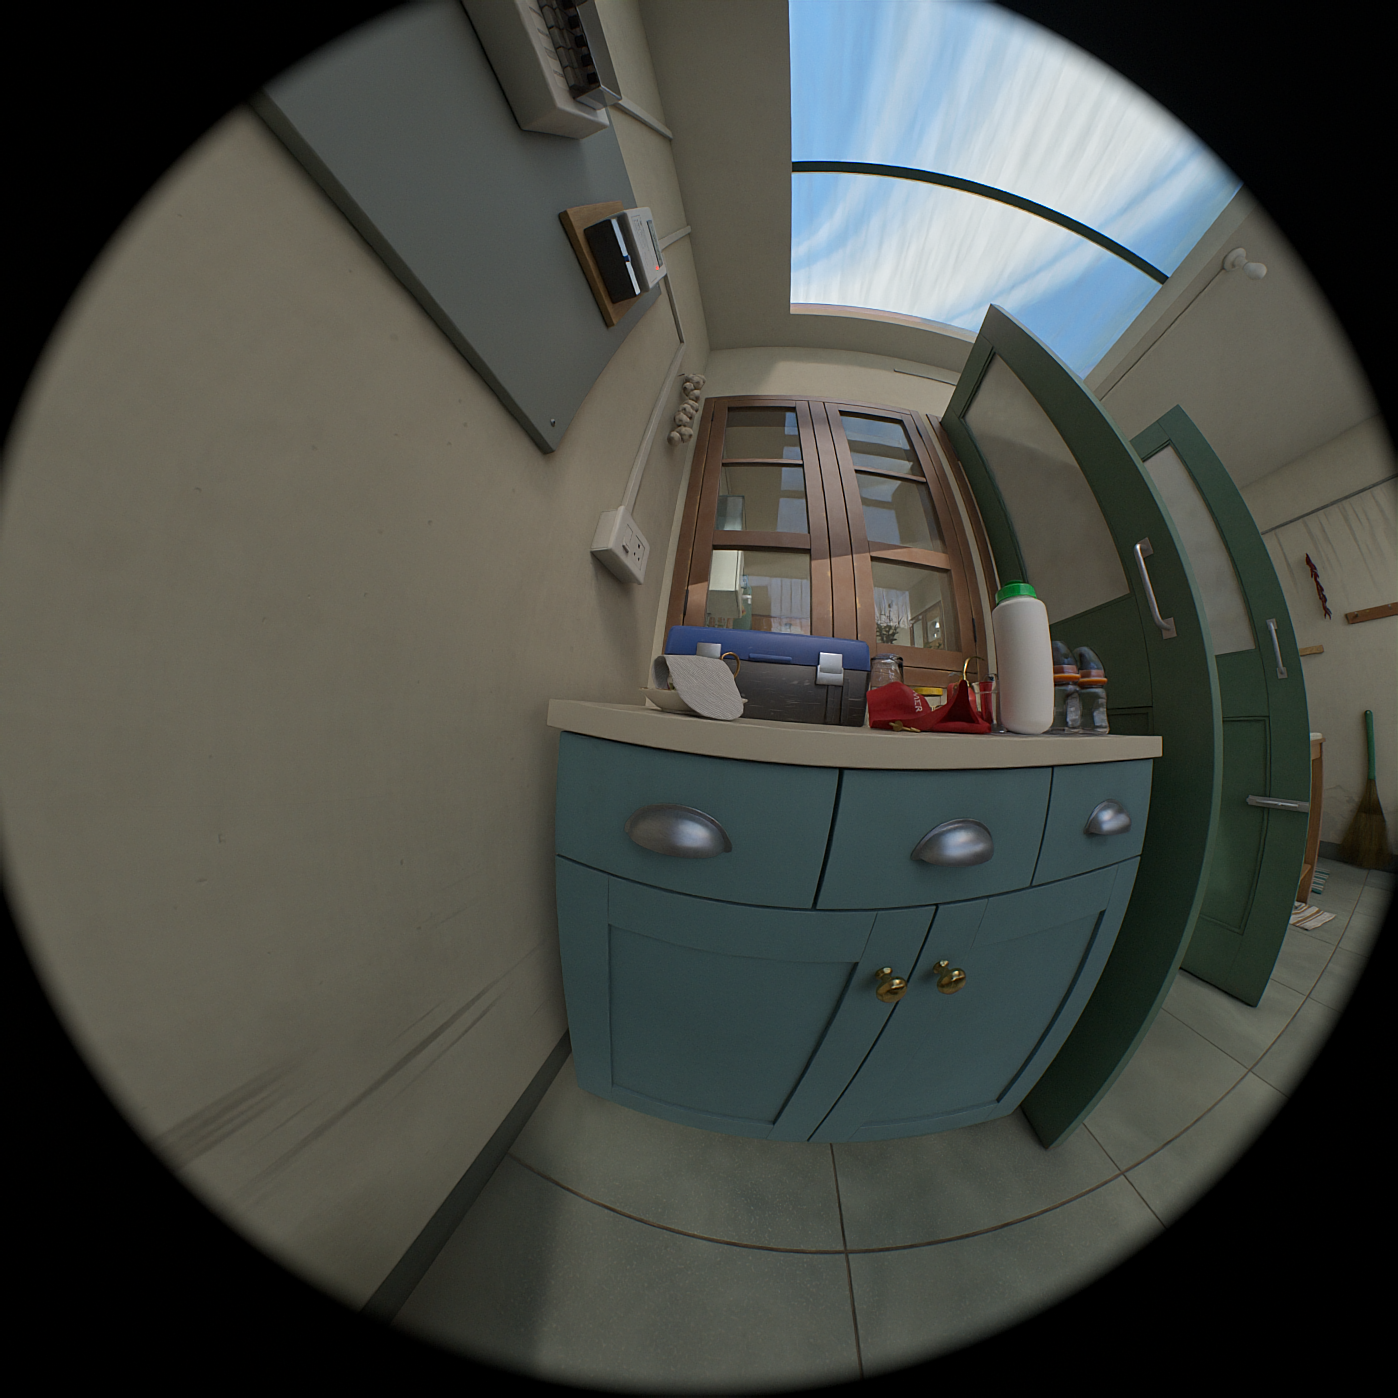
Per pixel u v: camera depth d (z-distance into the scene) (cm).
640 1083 17.1
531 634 30.0
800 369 81.3
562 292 15.4
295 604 7.0
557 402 22.9
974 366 37.0
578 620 39.4
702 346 80.1
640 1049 18.8
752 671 44.2
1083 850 12.5
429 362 9.5
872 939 17.4
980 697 30.6
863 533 64.7
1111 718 20.9
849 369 77.2
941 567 59.0
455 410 13.6
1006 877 15.2
